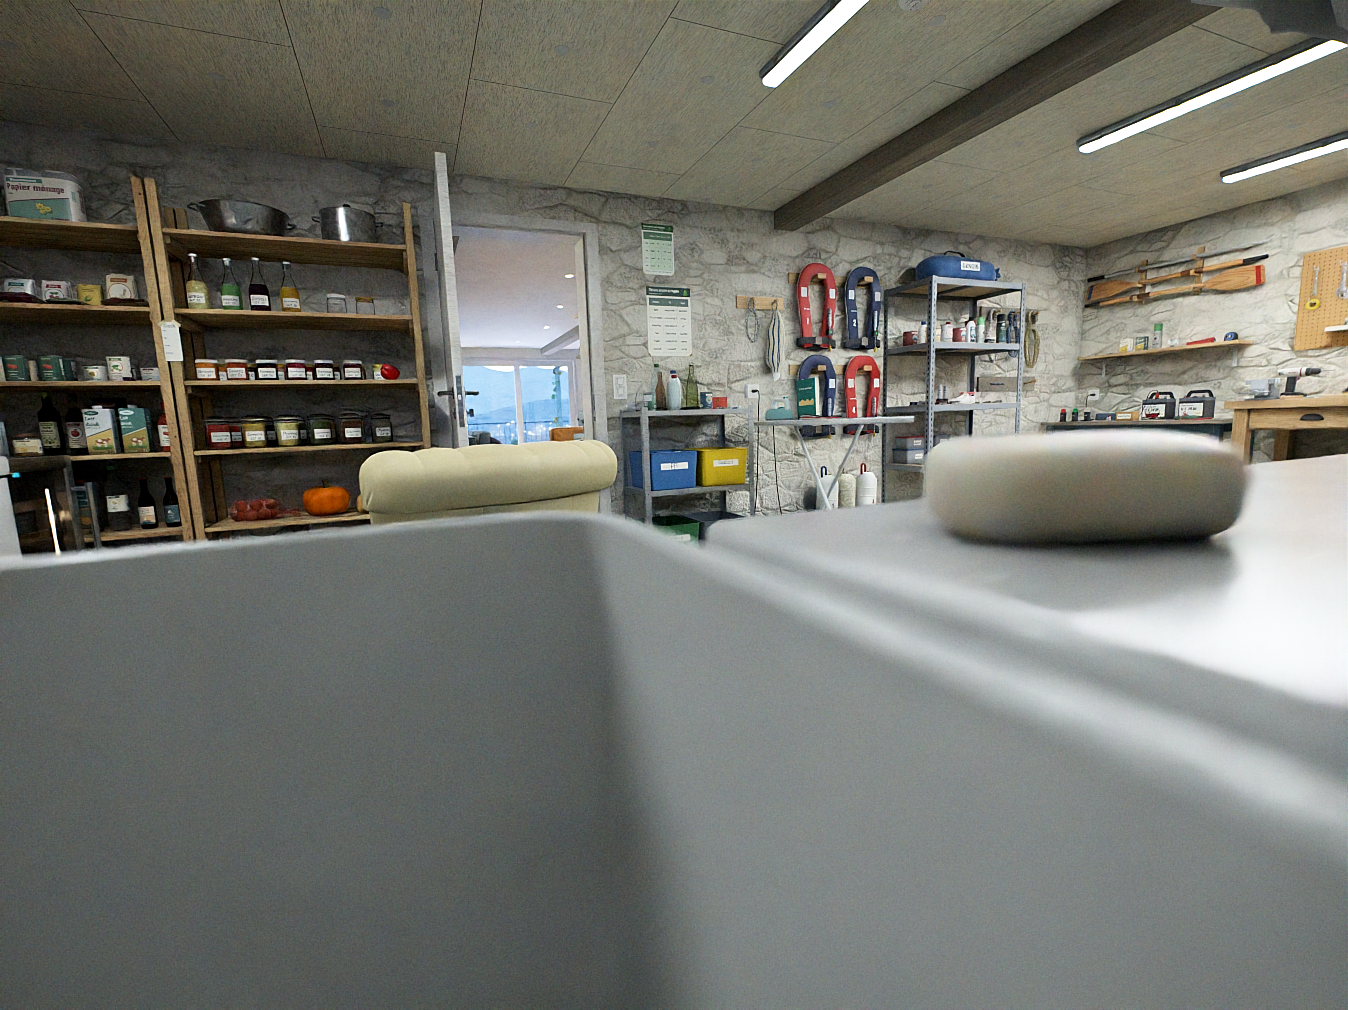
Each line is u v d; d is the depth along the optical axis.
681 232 3.792
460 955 0.197
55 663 0.154
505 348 10.385
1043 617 0.115
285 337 3.044
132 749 0.161
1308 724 0.079
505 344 9.954
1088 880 0.054
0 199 2.447
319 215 2.855
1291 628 0.103
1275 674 0.086
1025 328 5.058
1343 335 3.840
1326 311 3.901
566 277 5.625
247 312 2.643
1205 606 0.116
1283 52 2.384
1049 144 3.165
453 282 2.529
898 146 3.002
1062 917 0.057
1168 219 4.516
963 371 4.843
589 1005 0.202
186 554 0.163
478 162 3.138
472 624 0.193
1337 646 0.095
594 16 2.050
